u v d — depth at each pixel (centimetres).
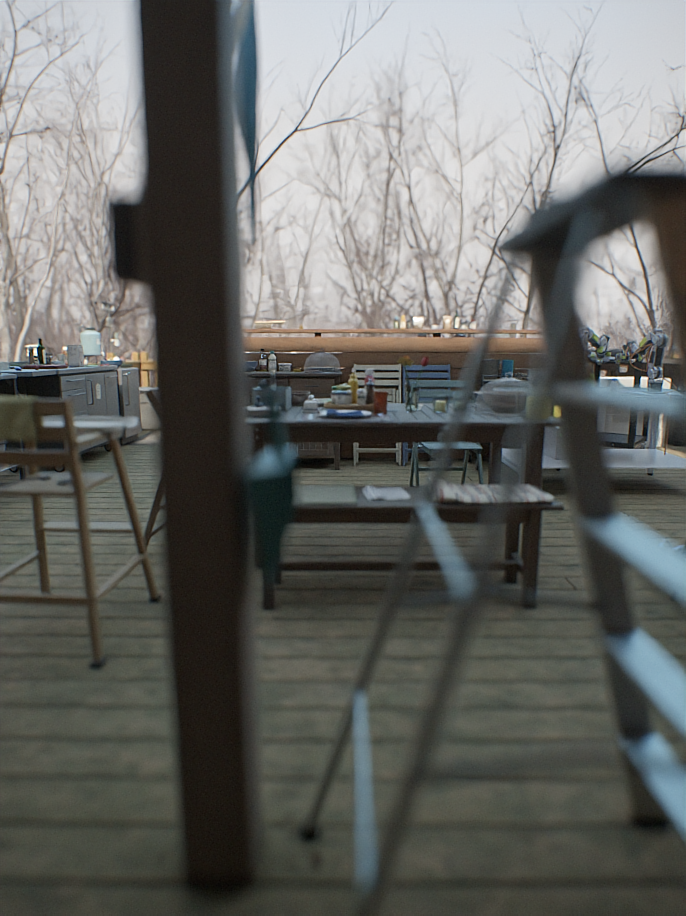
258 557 279.9
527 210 80.5
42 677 187.5
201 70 86.0
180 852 121.9
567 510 385.9
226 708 105.9
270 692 180.0
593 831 127.3
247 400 107.5
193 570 100.9
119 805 134.6
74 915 107.8
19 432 188.0
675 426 643.9
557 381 101.6
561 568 282.9
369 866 76.2
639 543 93.6
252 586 113.8
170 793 138.5
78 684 183.6
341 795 138.2
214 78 86.2
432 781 67.6
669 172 56.2
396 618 230.1
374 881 69.6
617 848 122.8
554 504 230.6
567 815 131.9
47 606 239.4
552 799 136.8
